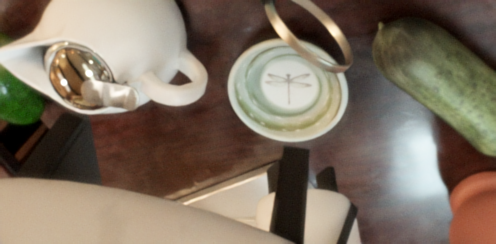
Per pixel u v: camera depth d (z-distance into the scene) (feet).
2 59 1.015
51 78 0.996
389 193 1.396
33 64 1.058
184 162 1.503
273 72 1.194
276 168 1.020
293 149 0.225
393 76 0.993
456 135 1.218
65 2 0.992
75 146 0.227
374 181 1.380
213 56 1.236
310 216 0.919
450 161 1.275
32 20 1.289
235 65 1.149
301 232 0.184
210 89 1.304
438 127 1.216
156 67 1.059
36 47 1.090
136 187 1.633
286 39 0.672
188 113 1.374
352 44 1.128
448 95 0.971
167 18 1.077
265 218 0.940
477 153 1.238
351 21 1.093
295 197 0.199
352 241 0.935
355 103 1.229
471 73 0.956
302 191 0.202
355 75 1.179
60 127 0.226
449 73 0.949
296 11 1.108
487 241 1.075
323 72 1.155
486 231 1.091
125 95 0.988
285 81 1.202
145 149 1.506
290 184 0.205
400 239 1.510
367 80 1.180
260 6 1.121
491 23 1.013
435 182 1.332
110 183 1.652
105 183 1.659
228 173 1.490
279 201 0.197
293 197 0.199
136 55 1.007
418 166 1.310
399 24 0.970
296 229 0.185
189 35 1.213
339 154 1.346
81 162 0.237
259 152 1.407
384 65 0.991
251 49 1.112
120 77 0.995
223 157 1.452
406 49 0.940
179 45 1.131
